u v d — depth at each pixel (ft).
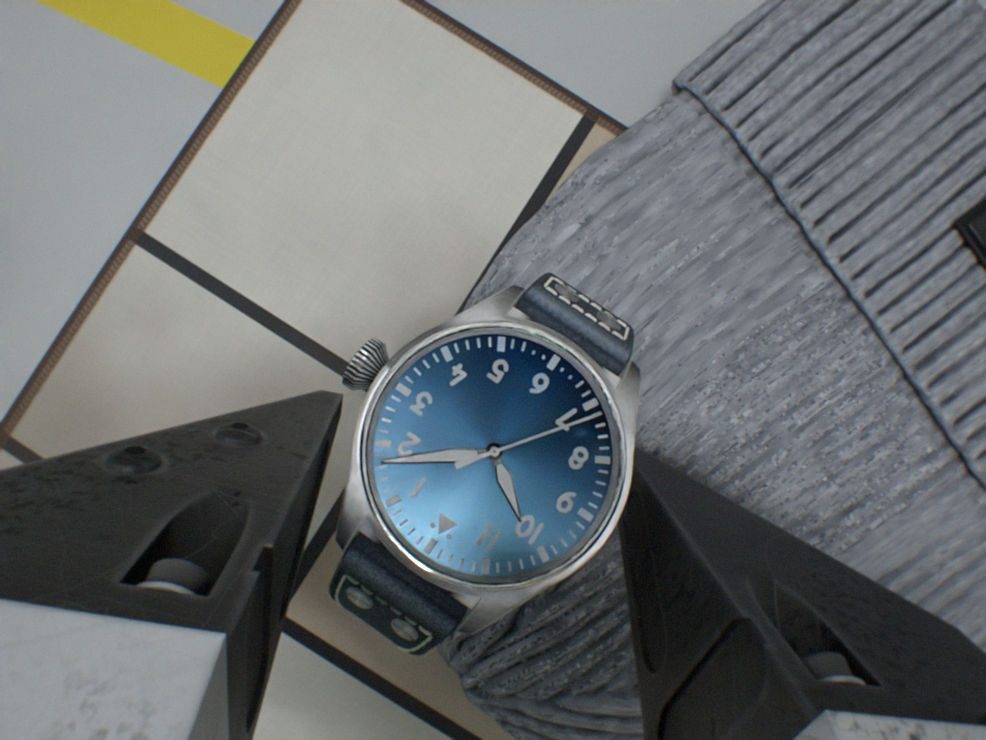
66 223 0.625
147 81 0.634
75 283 0.623
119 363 0.615
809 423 0.566
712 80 0.582
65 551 0.182
